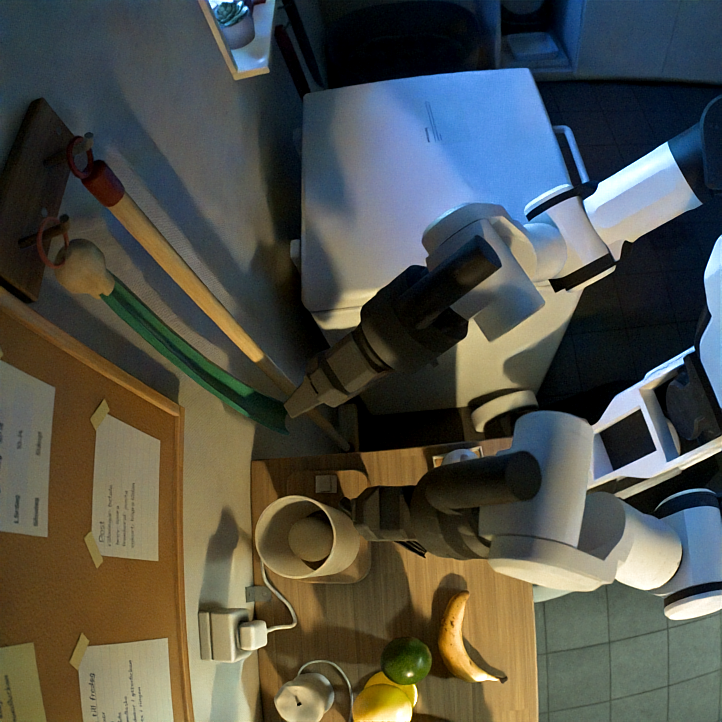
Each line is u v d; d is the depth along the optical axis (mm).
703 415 714
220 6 884
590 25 1765
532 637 707
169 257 532
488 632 721
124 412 501
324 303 981
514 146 1027
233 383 721
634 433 902
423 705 694
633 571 431
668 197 575
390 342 525
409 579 768
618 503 421
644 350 1685
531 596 730
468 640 721
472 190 1003
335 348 561
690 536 470
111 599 420
